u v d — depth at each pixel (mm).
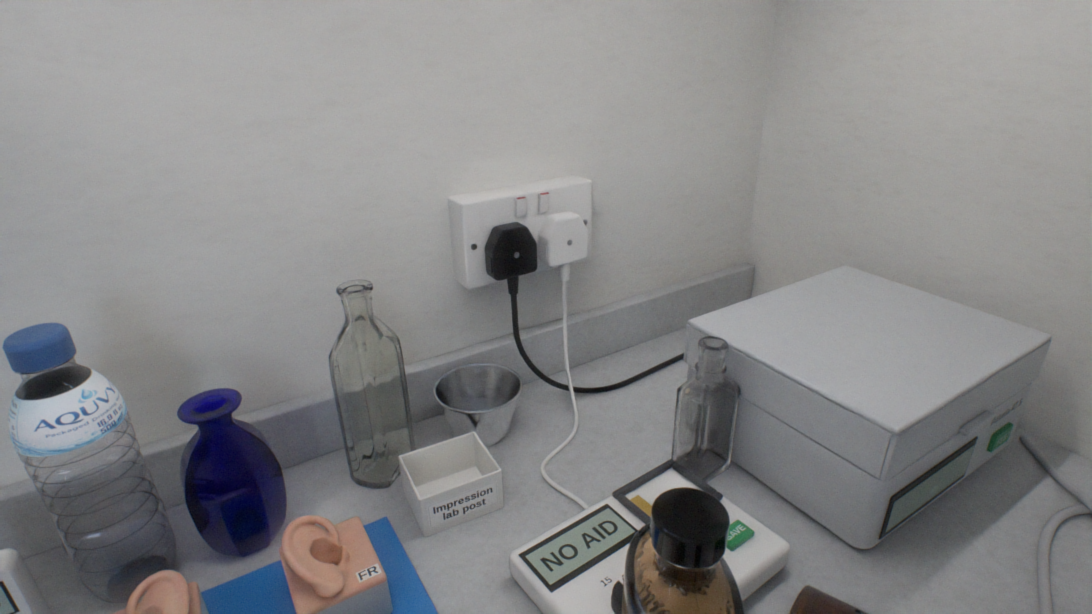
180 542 480
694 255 786
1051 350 555
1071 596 414
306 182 501
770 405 491
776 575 440
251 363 529
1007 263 570
